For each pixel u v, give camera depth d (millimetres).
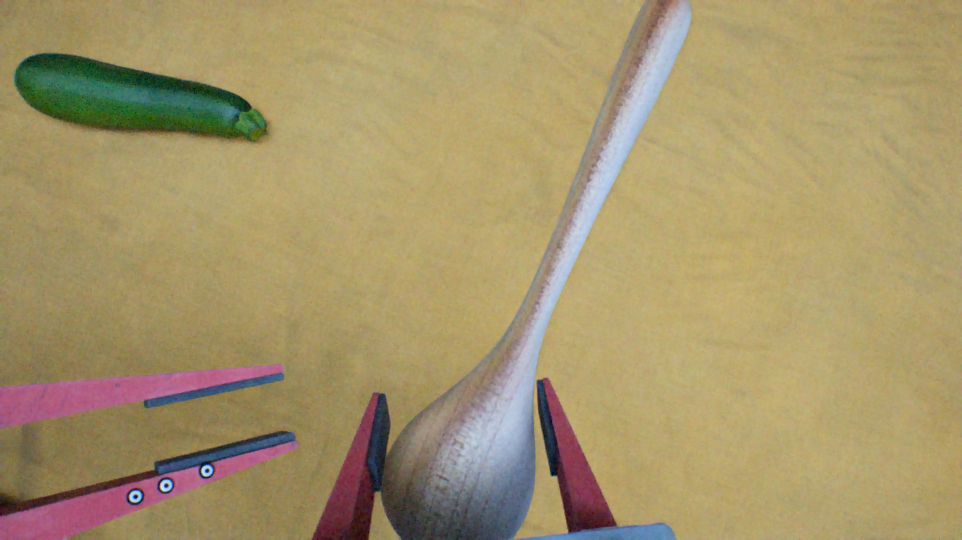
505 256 472
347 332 457
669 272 477
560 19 506
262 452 141
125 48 482
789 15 520
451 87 491
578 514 139
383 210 473
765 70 510
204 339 450
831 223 491
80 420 436
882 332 480
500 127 488
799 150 500
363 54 492
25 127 468
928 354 479
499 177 482
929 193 501
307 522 434
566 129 491
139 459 434
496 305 466
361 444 170
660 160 491
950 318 485
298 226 467
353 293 462
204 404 443
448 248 471
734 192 491
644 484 451
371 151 480
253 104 480
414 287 465
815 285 482
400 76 490
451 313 463
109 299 451
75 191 462
